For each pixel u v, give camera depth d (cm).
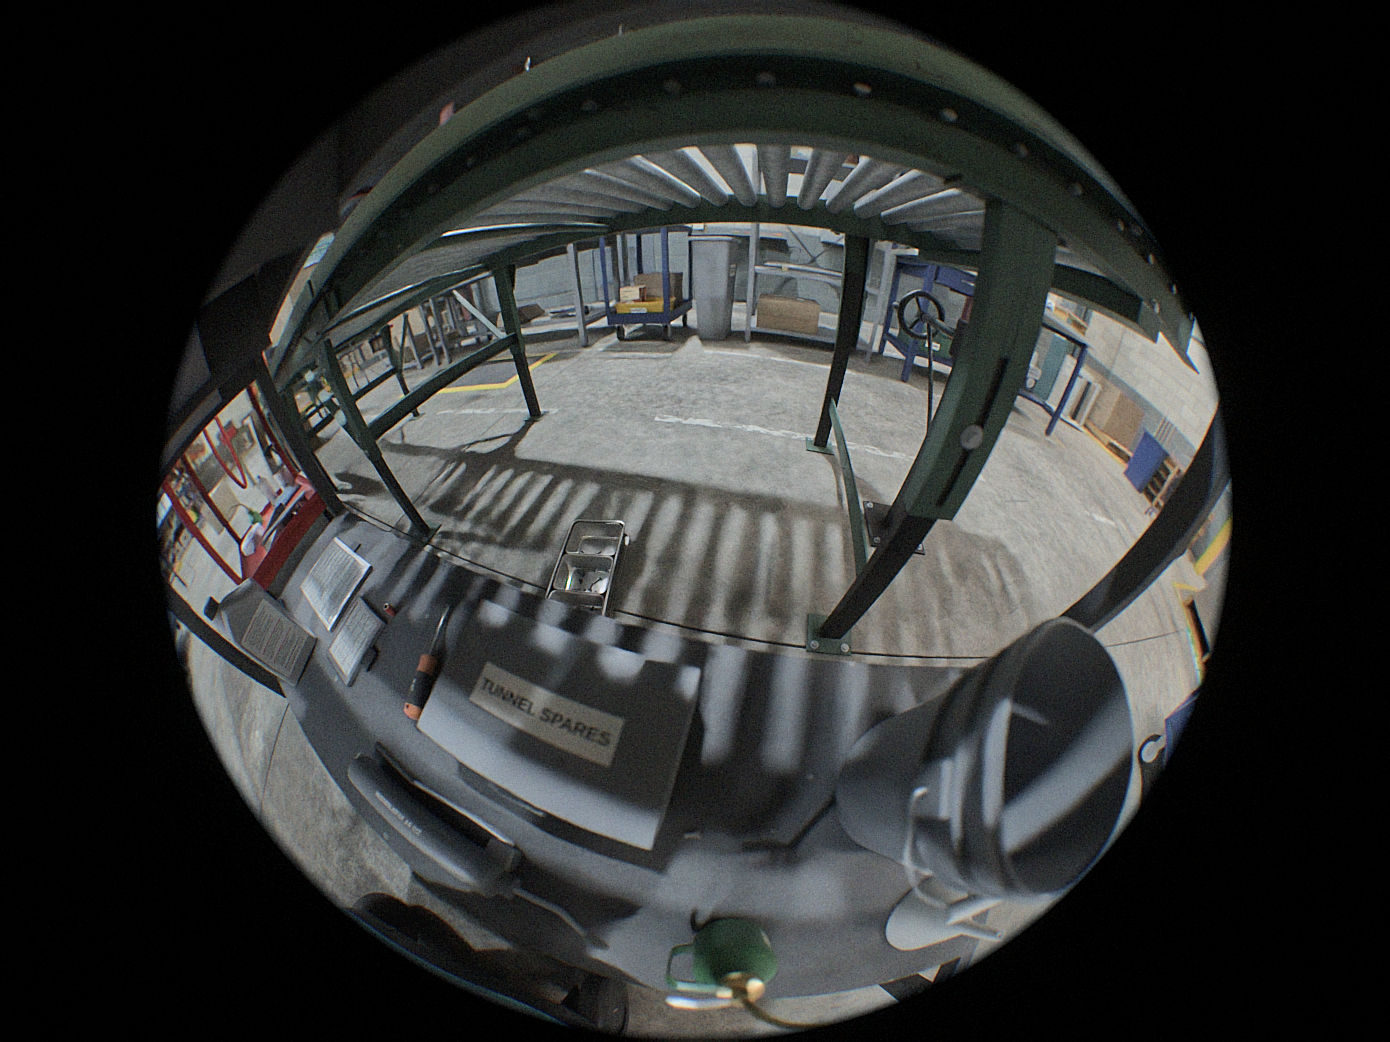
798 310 180.9
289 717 25.3
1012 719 17.4
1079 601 18.2
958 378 21.8
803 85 7.6
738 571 73.5
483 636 30.0
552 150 14.5
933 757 13.2
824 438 106.1
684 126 12.8
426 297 88.1
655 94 10.1
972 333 18.2
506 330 99.1
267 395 25.1
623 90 9.6
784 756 28.7
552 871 17.0
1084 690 10.0
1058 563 66.5
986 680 13.4
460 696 24.5
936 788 10.2
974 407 21.6
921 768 12.5
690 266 206.0
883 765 18.8
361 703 25.9
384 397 198.7
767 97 9.4
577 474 99.3
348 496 95.9
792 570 73.3
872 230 53.5
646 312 185.1
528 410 127.1
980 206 16.8
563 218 52.9
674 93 10.0
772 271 164.3
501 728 22.9
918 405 144.8
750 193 45.8
